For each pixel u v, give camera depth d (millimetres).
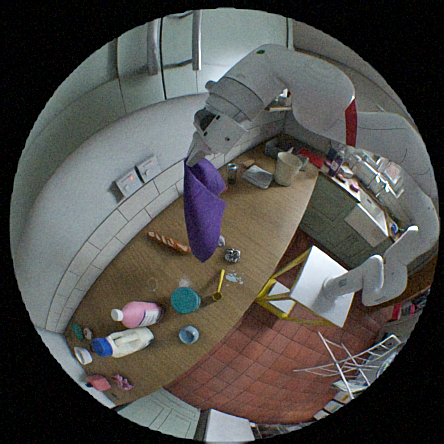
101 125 84
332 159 1071
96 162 266
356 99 393
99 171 294
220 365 829
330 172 888
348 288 323
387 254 168
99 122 79
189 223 287
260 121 894
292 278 1326
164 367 279
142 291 451
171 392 532
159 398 339
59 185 167
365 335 663
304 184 811
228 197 720
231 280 495
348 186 870
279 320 1086
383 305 743
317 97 64
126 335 236
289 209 686
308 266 530
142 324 281
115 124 244
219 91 101
